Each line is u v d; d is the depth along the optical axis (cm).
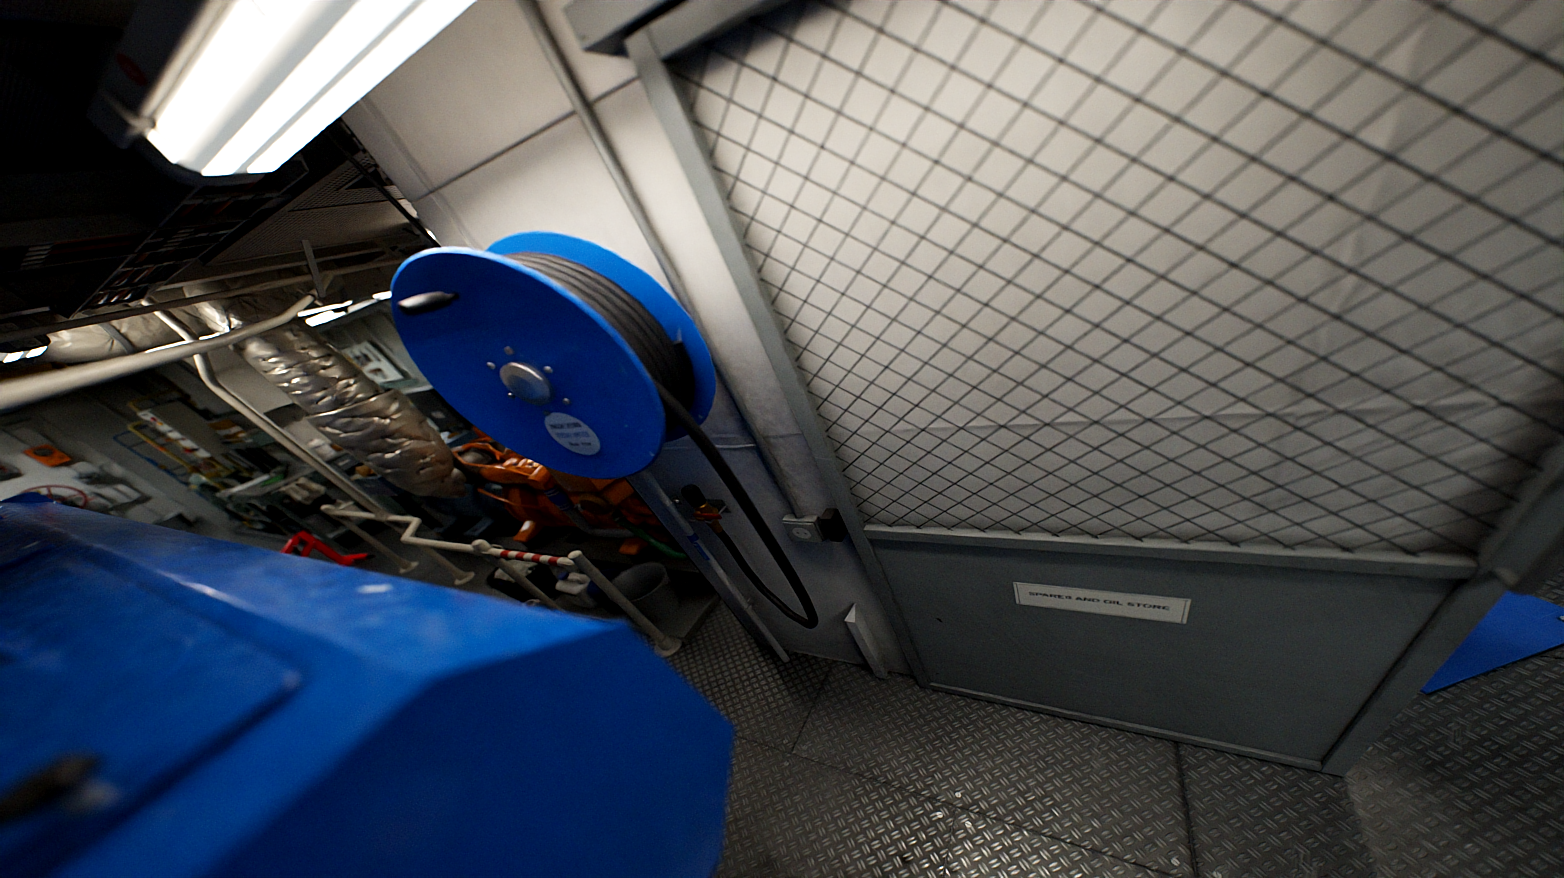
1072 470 86.8
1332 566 77.2
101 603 51.4
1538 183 45.8
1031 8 49.4
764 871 131.2
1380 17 42.5
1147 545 87.7
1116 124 53.2
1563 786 105.9
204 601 46.6
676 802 43.6
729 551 141.3
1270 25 43.3
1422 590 75.9
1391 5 41.9
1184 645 104.5
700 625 220.4
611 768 37.7
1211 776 123.7
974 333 75.4
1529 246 48.8
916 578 122.3
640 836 40.1
